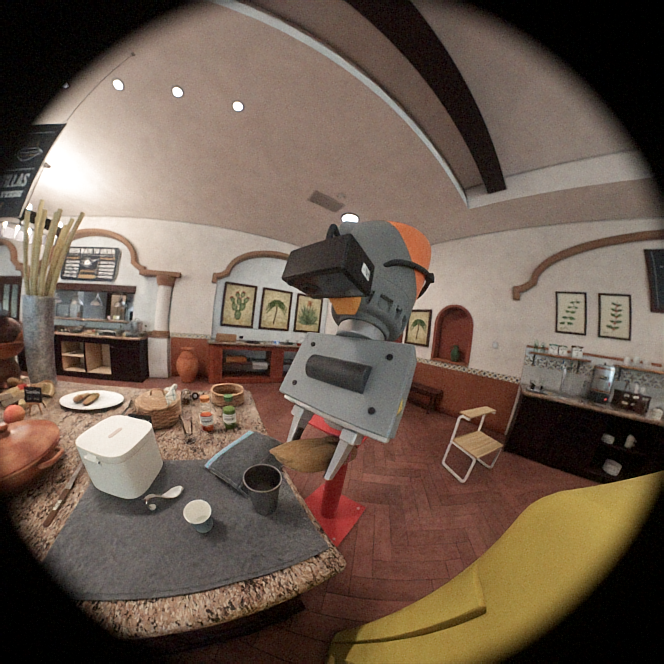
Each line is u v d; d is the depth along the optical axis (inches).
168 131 26.83
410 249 7.39
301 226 129.91
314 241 157.09
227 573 4.74
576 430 26.40
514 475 37.97
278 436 75.79
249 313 155.11
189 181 62.25
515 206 49.24
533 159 25.63
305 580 5.57
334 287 5.41
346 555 23.53
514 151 28.56
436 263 122.79
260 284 157.97
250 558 6.48
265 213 109.90
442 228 98.27
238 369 155.25
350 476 54.27
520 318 70.23
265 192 85.49
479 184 59.25
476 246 92.15
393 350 6.10
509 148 28.79
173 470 12.33
